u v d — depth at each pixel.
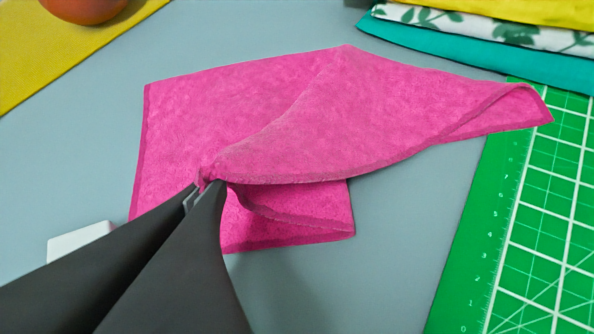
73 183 0.226
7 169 0.238
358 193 0.204
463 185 0.200
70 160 0.237
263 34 0.289
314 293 0.176
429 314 0.164
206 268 0.071
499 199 0.191
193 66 0.276
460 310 0.164
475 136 0.214
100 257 0.078
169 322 0.055
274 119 0.216
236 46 0.284
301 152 0.171
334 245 0.188
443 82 0.230
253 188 0.175
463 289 0.168
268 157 0.158
